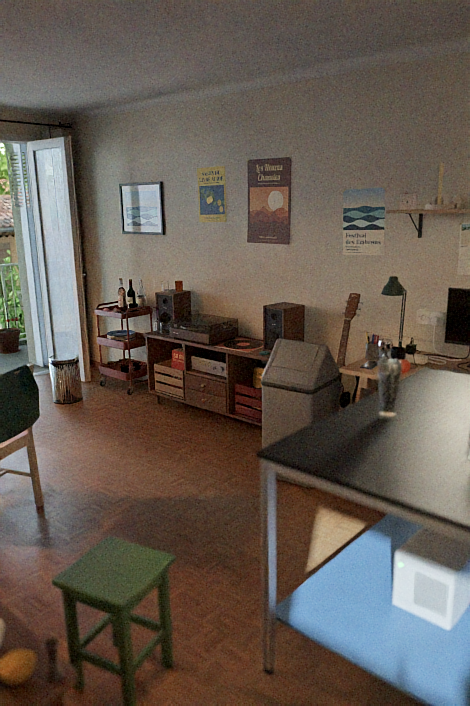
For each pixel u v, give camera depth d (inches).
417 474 68.05
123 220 211.06
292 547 113.65
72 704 78.80
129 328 222.20
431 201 136.45
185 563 109.22
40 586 103.38
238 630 91.87
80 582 75.96
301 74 151.77
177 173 188.90
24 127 212.76
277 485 138.61
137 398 202.61
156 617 95.09
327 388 135.74
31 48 126.51
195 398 180.59
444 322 140.00
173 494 135.23
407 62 133.61
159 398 196.33
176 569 107.48
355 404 91.78
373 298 151.51
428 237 138.66
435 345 142.98
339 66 144.31
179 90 176.47
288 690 80.42
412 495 63.25
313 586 87.90
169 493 135.73
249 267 176.96
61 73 150.92
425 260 140.29
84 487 139.37
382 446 75.96
